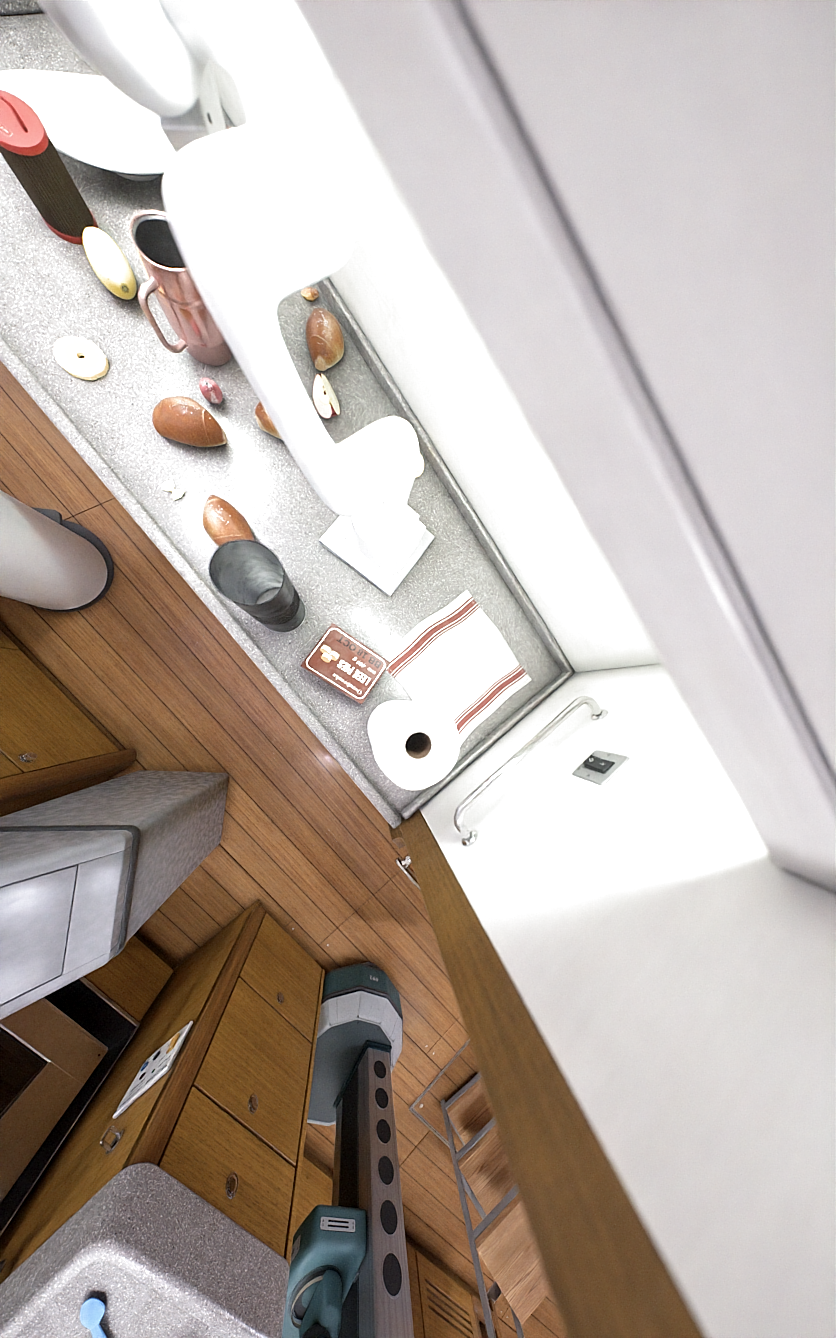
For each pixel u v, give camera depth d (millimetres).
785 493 111
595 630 654
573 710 530
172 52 235
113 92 526
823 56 67
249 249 251
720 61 75
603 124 93
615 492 152
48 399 509
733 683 165
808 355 90
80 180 540
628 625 580
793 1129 143
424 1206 1637
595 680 690
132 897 807
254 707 1422
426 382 600
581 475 160
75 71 539
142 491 562
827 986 171
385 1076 1224
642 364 119
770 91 73
